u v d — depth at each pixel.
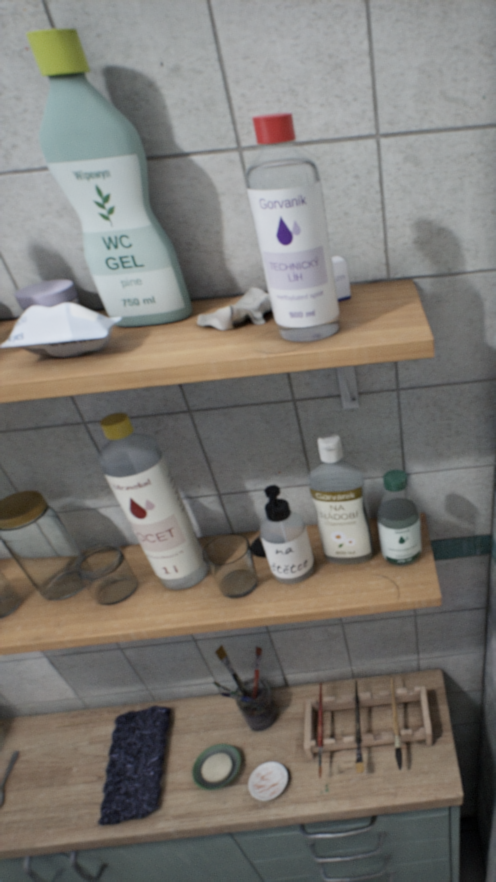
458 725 1.429
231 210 0.628
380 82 0.564
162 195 0.613
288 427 0.819
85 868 1.205
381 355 0.551
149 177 0.600
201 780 1.082
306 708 1.142
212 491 0.882
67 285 0.622
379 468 0.881
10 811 1.071
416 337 0.550
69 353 0.566
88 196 0.541
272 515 0.727
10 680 1.148
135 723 1.167
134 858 1.192
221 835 1.153
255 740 1.150
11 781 1.118
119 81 0.545
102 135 0.509
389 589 0.816
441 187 0.632
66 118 0.499
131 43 0.527
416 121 0.589
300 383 0.774
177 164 0.595
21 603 0.846
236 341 0.575
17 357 0.586
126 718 1.171
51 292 0.605
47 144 0.512
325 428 0.825
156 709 1.186
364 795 1.050
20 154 0.576
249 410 0.795
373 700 1.157
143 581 0.864
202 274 0.670
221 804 1.055
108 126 0.508
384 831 1.214
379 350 0.548
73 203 0.549
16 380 0.540
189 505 0.896
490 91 0.577
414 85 0.568
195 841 1.161
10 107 0.550
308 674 1.226
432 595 0.801
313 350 0.544
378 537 0.905
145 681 1.191
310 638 1.145
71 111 0.497
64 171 0.525
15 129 0.562
